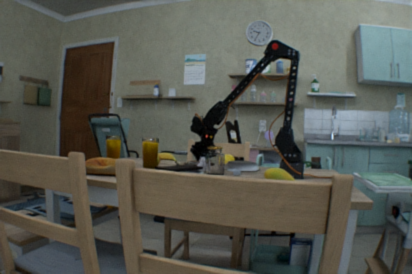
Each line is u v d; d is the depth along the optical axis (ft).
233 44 10.862
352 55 9.577
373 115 9.360
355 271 5.500
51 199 3.509
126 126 9.564
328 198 1.377
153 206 1.745
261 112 10.562
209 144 4.436
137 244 1.824
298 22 10.148
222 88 10.978
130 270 1.849
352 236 2.481
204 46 11.187
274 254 6.244
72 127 13.003
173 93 11.233
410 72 8.122
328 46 9.838
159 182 1.707
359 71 9.213
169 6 11.634
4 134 9.320
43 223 2.217
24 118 11.458
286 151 3.840
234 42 10.851
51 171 2.122
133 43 12.088
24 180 2.223
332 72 9.811
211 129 4.373
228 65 10.915
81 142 12.842
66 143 13.118
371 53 8.550
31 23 11.214
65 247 3.240
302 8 10.092
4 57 10.020
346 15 9.600
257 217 1.522
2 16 9.524
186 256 6.525
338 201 1.326
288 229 1.469
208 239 8.009
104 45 12.537
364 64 8.634
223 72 10.969
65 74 13.193
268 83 10.490
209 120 4.298
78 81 12.941
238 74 10.142
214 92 11.064
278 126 10.383
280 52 3.877
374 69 8.531
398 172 7.371
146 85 11.876
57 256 2.933
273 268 5.252
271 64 10.456
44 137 12.751
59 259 2.865
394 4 8.977
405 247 2.895
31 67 11.618
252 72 4.221
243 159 6.948
